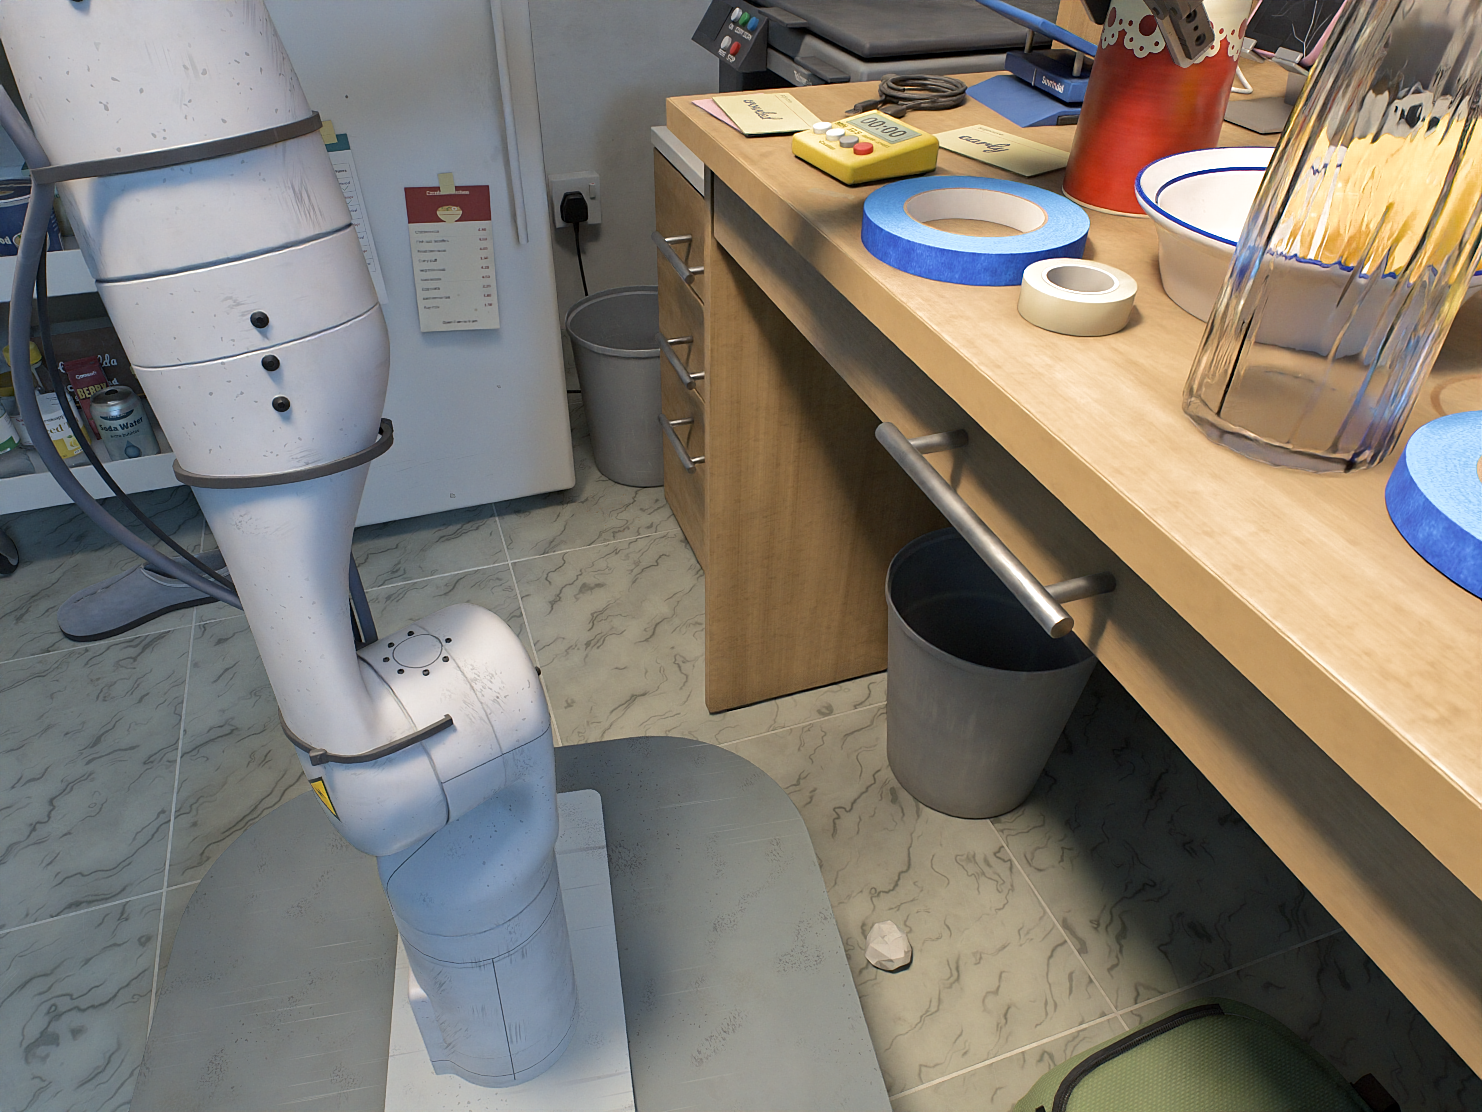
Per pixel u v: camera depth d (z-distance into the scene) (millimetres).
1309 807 360
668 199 1243
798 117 760
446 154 1239
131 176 316
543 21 1628
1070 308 470
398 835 434
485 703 444
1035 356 461
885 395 620
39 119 315
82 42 299
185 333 338
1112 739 1247
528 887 517
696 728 1256
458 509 1623
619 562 1518
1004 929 1041
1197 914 1057
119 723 1255
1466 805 265
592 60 1687
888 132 664
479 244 1315
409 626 471
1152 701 432
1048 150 706
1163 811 1161
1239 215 553
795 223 617
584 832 765
